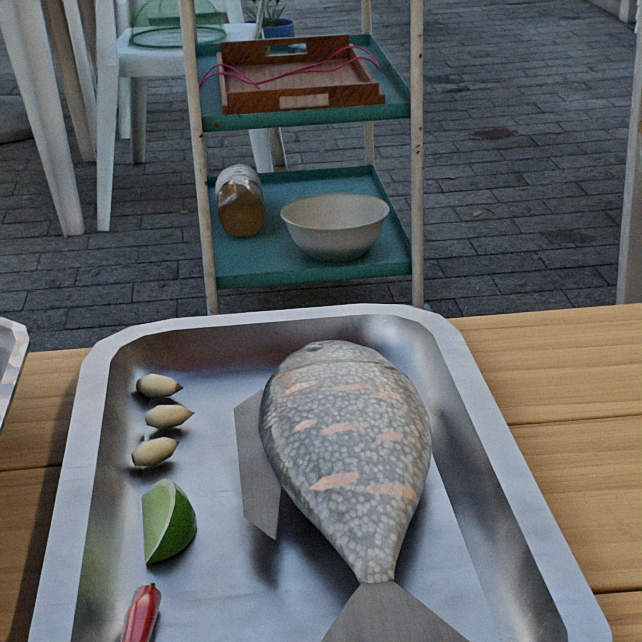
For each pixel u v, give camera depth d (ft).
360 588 1.556
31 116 9.748
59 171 10.080
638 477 1.882
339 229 7.504
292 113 7.042
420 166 7.179
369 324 2.312
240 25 11.090
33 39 9.698
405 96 7.509
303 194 9.077
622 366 2.230
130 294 9.047
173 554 1.730
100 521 1.747
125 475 1.919
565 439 1.995
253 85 7.935
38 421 2.137
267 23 15.469
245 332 2.299
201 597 1.647
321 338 2.307
